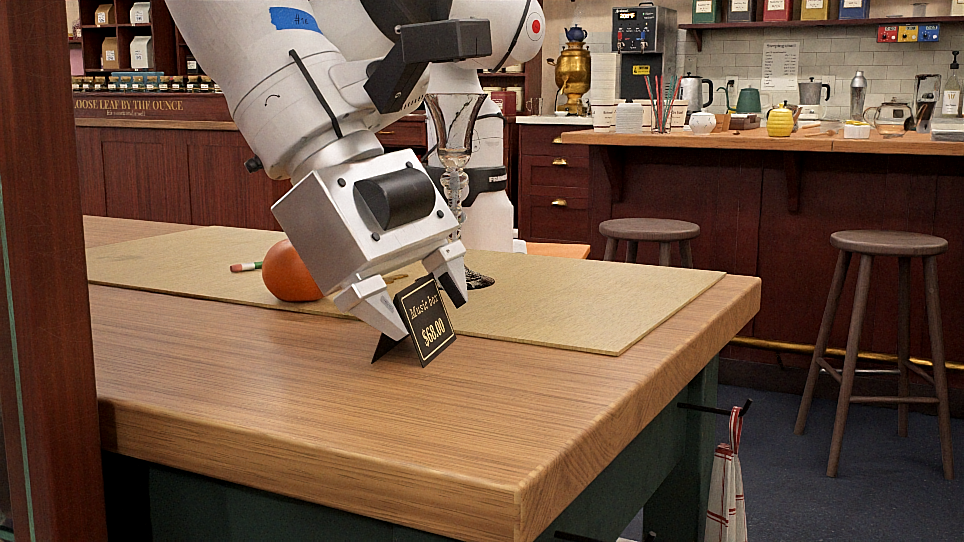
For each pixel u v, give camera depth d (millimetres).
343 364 616
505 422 510
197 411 526
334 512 535
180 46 7250
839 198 3182
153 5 7115
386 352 641
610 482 687
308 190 589
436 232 649
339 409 530
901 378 2887
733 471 818
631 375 593
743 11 5270
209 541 587
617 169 3465
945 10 4971
